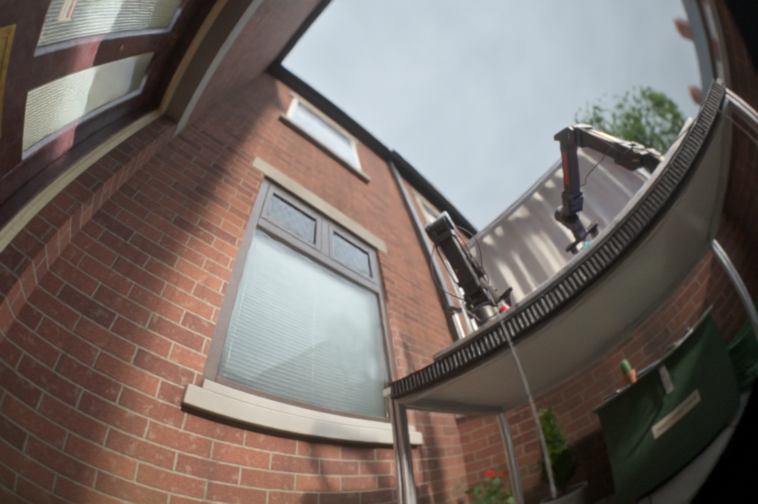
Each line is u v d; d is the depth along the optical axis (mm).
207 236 1334
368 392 1503
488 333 524
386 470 1004
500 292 1353
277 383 1207
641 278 424
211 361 963
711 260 435
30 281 586
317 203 2298
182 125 1623
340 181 2986
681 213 288
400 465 532
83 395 560
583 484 517
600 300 461
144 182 1263
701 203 258
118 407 614
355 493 841
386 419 1273
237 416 811
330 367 1468
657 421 310
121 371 697
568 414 955
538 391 843
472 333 599
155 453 587
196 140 1784
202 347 955
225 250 1355
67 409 495
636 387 500
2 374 393
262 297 1489
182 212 1320
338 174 3090
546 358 635
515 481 651
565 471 610
